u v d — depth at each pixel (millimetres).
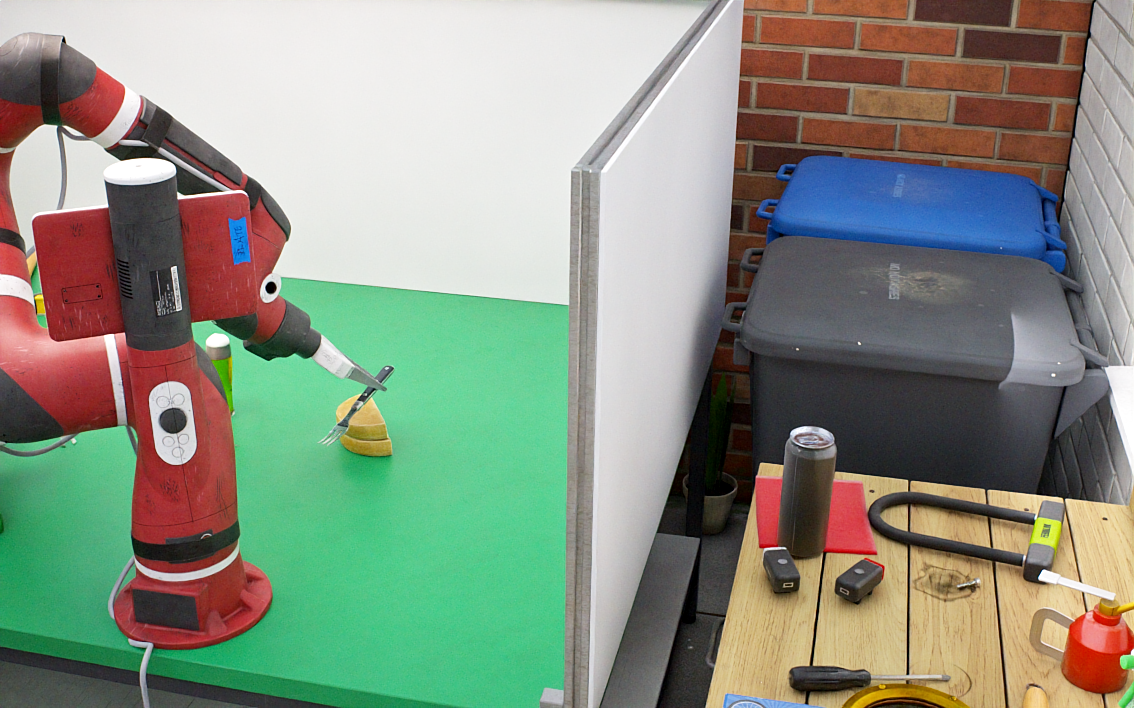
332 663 1650
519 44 2569
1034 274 2261
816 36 2948
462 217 2743
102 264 1552
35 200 2956
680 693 2746
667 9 2479
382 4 2597
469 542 1917
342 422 2084
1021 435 2019
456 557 1879
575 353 1355
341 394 2360
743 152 3091
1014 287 2191
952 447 2055
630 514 1669
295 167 2781
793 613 1615
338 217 2806
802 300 2120
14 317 1627
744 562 1719
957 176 2791
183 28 2709
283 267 2884
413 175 2729
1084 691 1478
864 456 2097
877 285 2182
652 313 1676
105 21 2741
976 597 1651
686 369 2121
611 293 1366
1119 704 1310
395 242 2800
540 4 2528
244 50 2700
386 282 2843
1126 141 2294
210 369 1694
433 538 1925
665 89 1605
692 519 2861
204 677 1653
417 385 2400
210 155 1863
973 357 1967
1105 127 2507
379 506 2005
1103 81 2575
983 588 1670
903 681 1494
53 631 1695
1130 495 1970
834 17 2926
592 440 1391
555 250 2727
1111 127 2443
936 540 1737
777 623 1596
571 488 1420
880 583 1678
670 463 2039
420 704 1591
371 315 2701
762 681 1492
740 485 3448
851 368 2034
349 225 2808
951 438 2048
